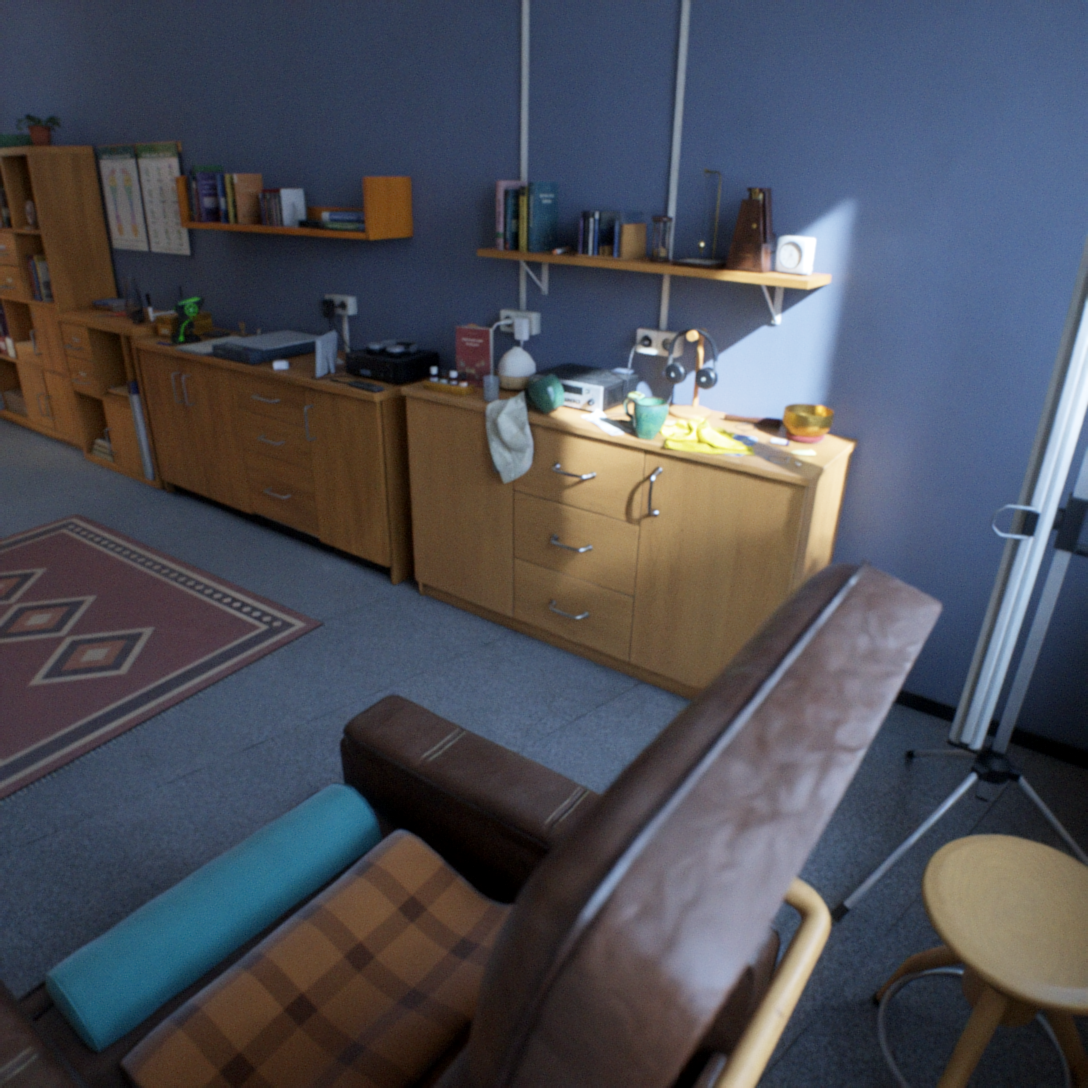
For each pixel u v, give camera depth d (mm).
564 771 2187
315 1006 1024
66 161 3924
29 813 1981
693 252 2390
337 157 3083
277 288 3551
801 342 2295
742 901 349
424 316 3100
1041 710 2238
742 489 2112
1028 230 1875
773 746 435
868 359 2202
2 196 4170
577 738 2316
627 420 2384
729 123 2199
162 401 3664
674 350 2489
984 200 1908
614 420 2380
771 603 2176
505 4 2459
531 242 2522
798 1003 1565
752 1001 1054
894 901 1795
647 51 2259
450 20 2591
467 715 2403
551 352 2813
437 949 1119
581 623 2607
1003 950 1098
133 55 3604
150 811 2007
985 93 1828
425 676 2582
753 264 2144
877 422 2246
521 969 362
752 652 518
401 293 3129
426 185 2881
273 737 2288
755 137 2172
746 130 2179
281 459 3263
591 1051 339
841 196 2097
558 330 2765
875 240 2086
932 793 2119
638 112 2338
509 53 2511
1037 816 2038
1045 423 1453
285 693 2481
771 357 2362
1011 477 2086
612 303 2608
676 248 2417
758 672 490
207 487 3680
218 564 3269
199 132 3510
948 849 1276
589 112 2426
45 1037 869
